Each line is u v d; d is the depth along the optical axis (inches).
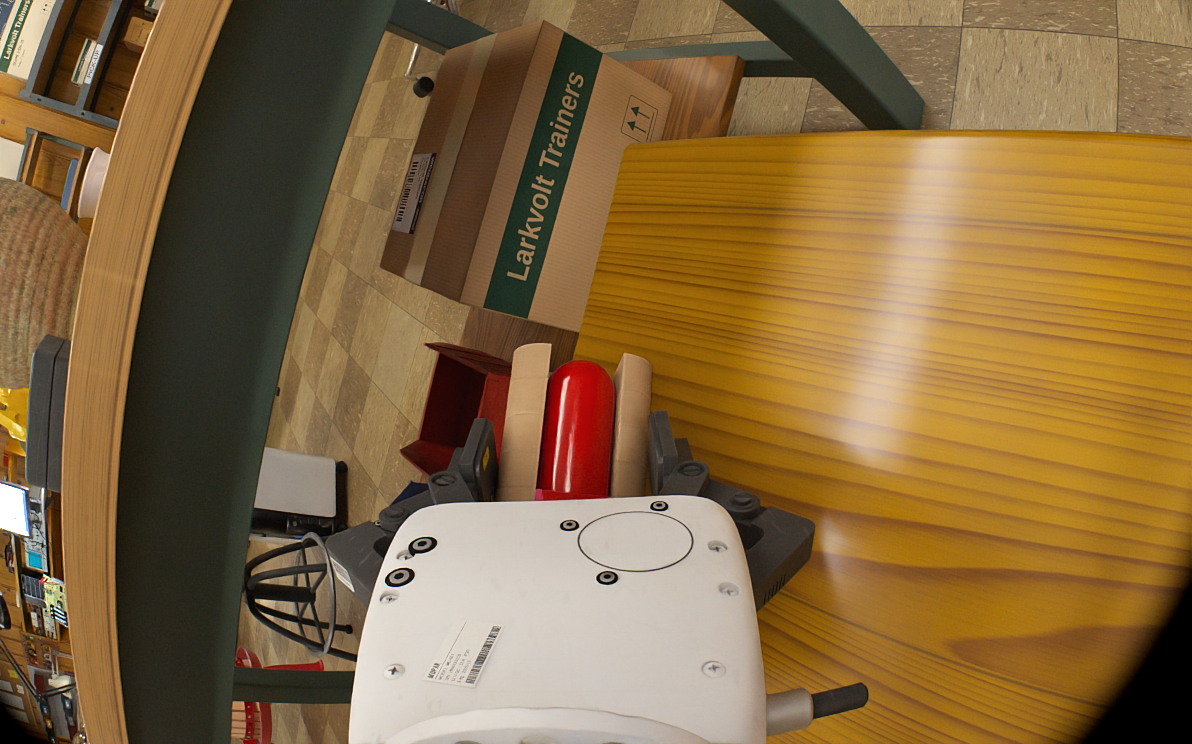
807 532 6.91
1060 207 7.49
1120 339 6.27
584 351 15.54
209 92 11.87
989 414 7.80
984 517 7.35
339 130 13.71
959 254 8.85
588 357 15.37
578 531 6.48
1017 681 5.80
